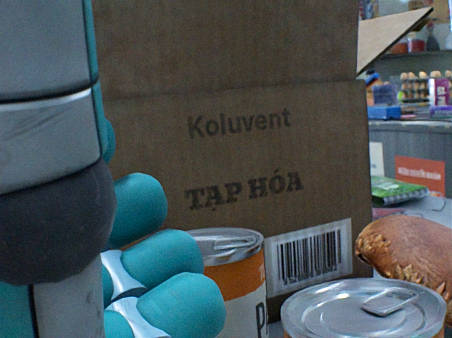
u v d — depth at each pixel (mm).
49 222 72
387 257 272
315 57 362
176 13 309
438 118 2001
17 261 72
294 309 187
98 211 78
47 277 76
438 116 1999
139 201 173
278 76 352
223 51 330
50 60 66
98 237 79
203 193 337
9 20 61
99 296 89
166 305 145
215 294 151
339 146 381
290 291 374
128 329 137
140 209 173
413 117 2097
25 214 70
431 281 256
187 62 321
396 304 173
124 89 308
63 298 80
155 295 149
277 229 364
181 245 168
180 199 330
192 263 168
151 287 163
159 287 152
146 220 175
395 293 190
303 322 174
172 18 309
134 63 306
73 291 81
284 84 357
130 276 163
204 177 336
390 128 1954
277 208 362
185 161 330
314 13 352
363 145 392
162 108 320
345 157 385
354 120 385
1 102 63
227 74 335
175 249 167
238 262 247
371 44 425
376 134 2033
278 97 355
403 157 1920
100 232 79
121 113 309
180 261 166
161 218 178
